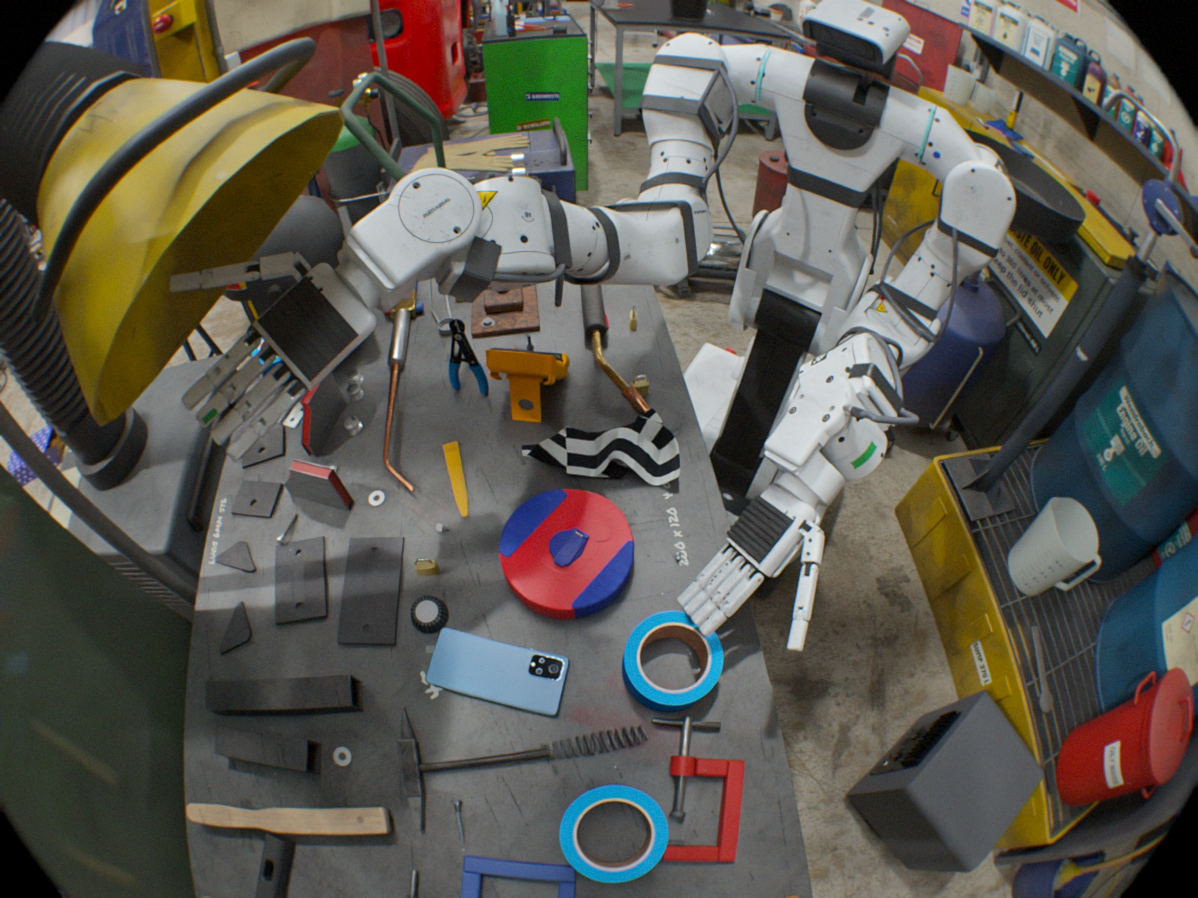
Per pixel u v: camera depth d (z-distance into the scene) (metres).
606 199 2.828
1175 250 1.012
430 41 2.238
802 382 0.612
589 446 0.792
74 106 0.176
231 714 0.543
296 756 0.500
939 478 1.441
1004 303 1.519
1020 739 0.905
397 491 0.755
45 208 0.192
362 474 0.771
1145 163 1.004
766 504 0.578
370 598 0.655
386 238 0.395
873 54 0.475
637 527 0.726
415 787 0.510
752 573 0.552
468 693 0.589
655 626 0.596
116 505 0.769
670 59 0.624
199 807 0.439
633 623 0.650
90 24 3.103
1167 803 0.367
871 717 1.319
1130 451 0.933
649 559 0.700
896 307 0.702
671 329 2.201
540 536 0.678
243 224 0.425
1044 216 0.949
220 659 0.595
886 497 1.745
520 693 0.590
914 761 0.969
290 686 0.549
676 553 0.703
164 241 0.203
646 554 0.704
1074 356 0.944
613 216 0.566
